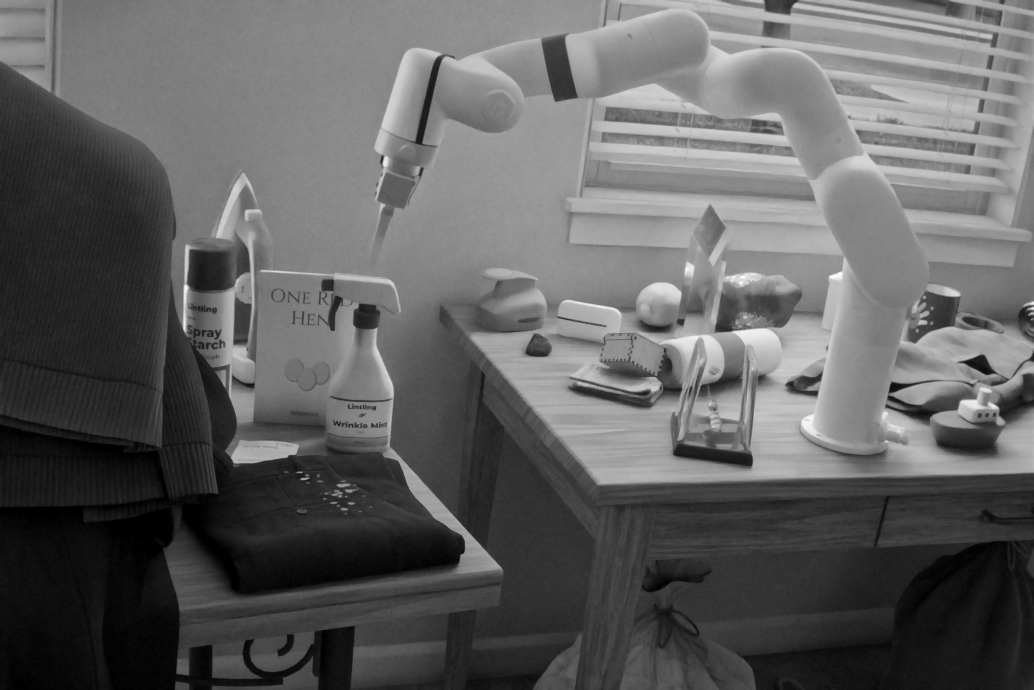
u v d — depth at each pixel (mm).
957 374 2099
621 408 1934
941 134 2484
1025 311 2542
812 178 1760
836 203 1682
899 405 2071
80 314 1284
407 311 2297
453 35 2093
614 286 2395
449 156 2189
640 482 1713
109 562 1328
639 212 2306
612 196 2328
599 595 1840
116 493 1296
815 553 2831
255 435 1760
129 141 1356
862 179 1666
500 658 2688
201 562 1449
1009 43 2494
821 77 1677
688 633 2255
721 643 2850
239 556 1402
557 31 2141
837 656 2928
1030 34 2439
